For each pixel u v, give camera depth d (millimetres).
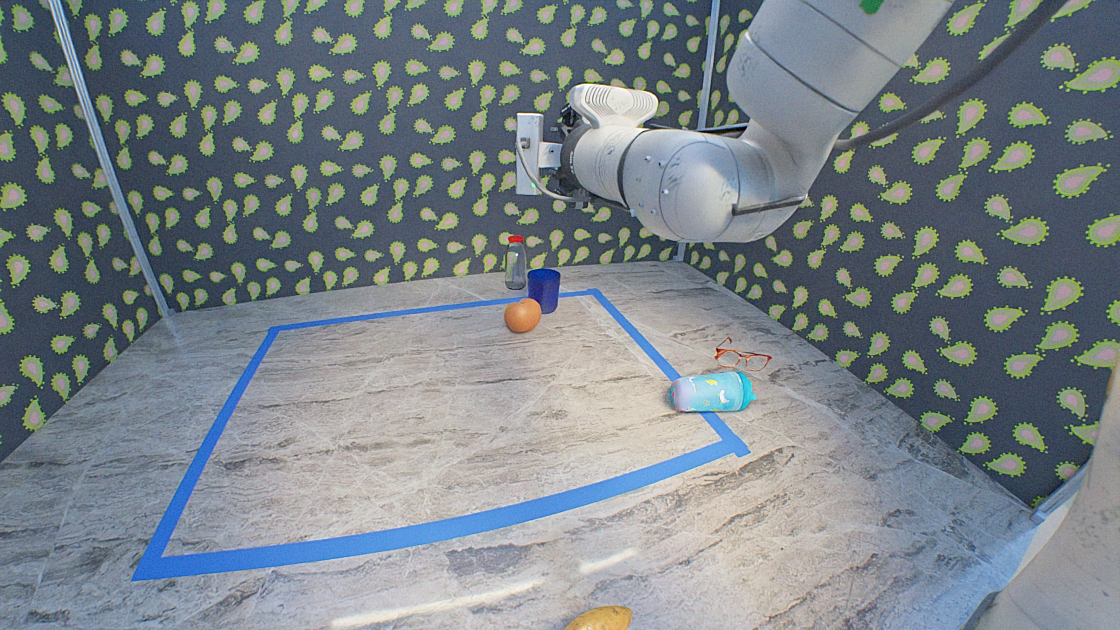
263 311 914
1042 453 397
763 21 124
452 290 1079
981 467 493
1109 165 286
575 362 790
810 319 895
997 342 467
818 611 334
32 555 266
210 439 502
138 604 267
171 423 515
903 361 652
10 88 374
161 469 430
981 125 435
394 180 962
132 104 595
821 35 106
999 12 357
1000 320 459
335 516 429
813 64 116
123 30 514
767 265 1020
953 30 429
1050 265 377
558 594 373
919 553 377
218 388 617
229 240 858
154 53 567
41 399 448
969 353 516
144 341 731
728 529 448
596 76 989
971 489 459
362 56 767
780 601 352
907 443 570
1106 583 62
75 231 549
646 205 214
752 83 139
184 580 305
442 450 557
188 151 706
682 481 524
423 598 354
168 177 712
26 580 242
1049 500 373
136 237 734
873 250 695
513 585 380
